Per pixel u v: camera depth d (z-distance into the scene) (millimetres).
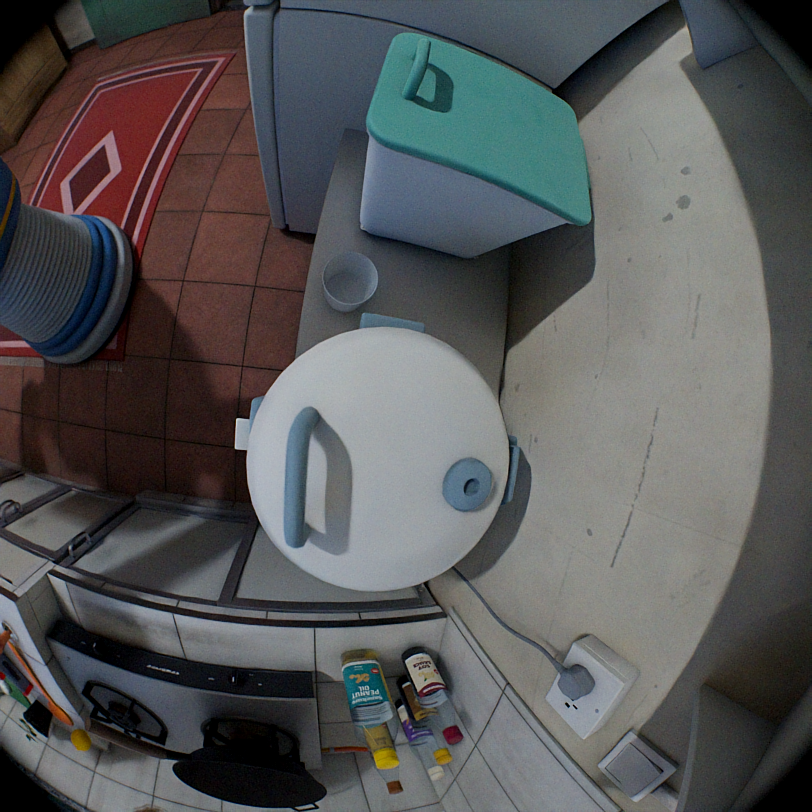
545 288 439
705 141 145
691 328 215
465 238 395
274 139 520
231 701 373
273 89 369
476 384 272
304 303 416
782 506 114
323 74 341
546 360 432
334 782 442
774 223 106
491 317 505
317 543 234
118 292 755
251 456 233
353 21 226
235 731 374
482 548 535
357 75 349
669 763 90
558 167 253
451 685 521
